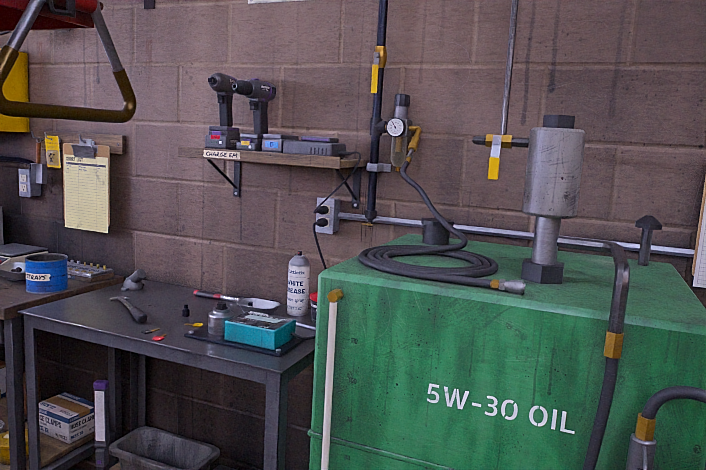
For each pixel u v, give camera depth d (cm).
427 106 169.7
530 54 157.2
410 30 168.9
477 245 153.0
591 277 120.9
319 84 181.9
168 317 174.0
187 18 197.6
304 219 189.7
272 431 142.9
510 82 153.5
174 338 156.6
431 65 168.1
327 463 115.1
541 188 110.0
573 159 108.3
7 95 221.6
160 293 199.2
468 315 103.0
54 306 178.2
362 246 183.0
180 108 203.4
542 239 113.6
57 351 241.9
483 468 105.4
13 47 96.6
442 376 106.3
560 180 108.5
